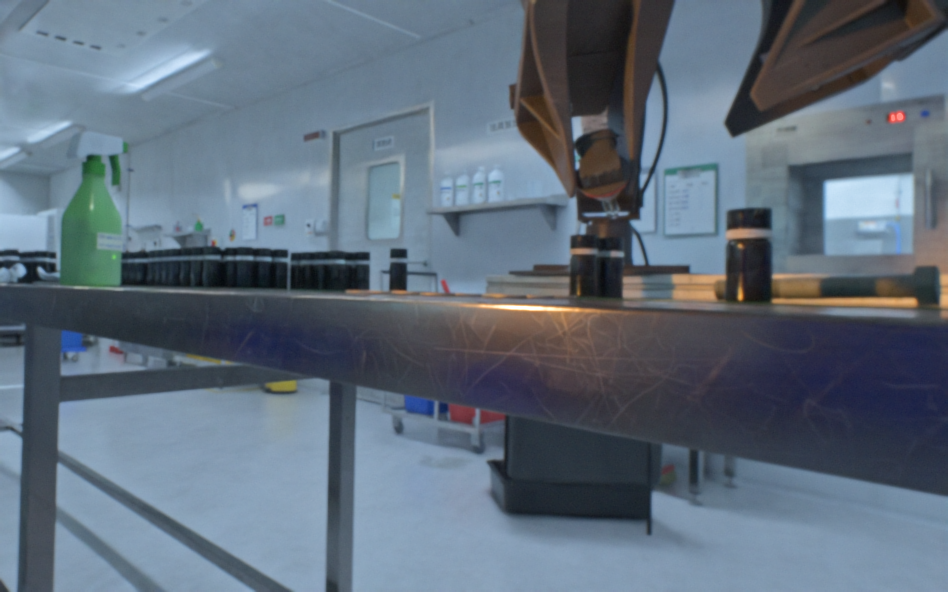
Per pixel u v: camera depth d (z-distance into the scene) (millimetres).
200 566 1882
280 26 4167
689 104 3036
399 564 1924
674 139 3082
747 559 2014
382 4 3811
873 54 329
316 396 4863
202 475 2782
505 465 2346
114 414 4035
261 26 4174
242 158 5949
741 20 2882
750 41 2852
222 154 6218
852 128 2411
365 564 1919
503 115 3817
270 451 3211
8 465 2870
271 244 5557
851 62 334
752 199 2652
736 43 2894
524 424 2276
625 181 385
